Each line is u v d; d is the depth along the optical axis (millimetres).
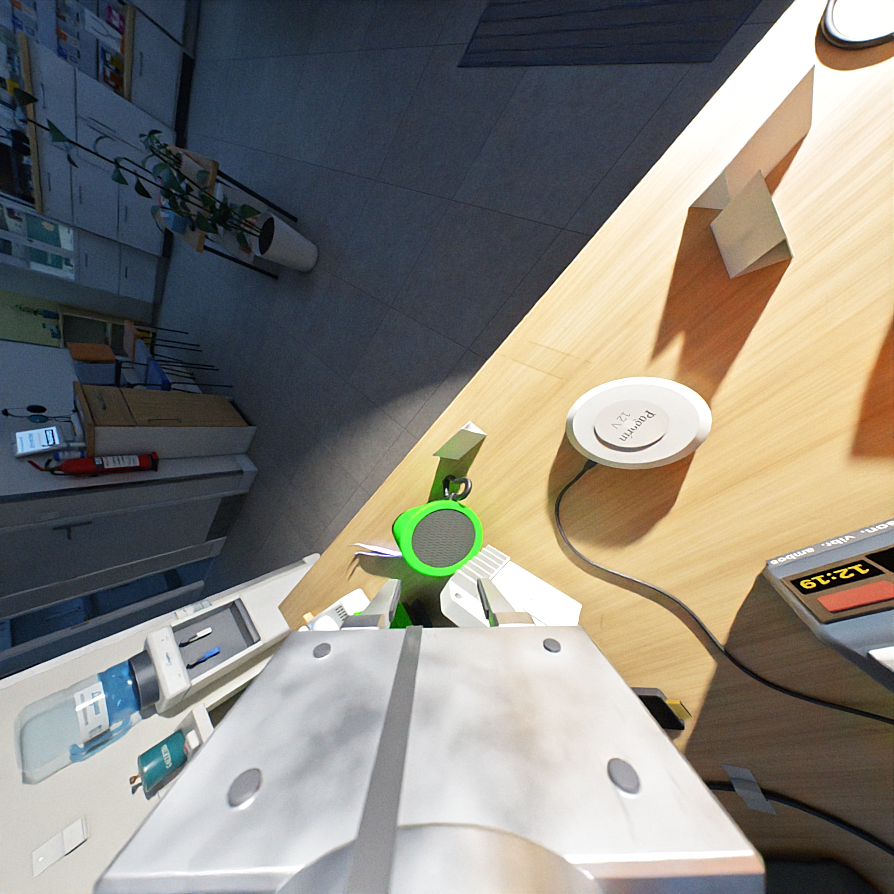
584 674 88
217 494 2431
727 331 187
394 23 1286
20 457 1712
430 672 89
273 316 2118
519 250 1067
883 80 147
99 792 939
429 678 87
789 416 175
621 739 69
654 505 218
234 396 2646
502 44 1031
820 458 170
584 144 921
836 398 164
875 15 146
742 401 186
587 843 51
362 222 1513
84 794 925
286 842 51
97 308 3585
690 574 210
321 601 508
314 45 1598
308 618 518
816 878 176
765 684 190
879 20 146
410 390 1431
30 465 1699
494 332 1152
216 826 54
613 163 882
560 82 943
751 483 187
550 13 938
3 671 2684
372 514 407
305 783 60
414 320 1376
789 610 183
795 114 151
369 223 1485
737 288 183
